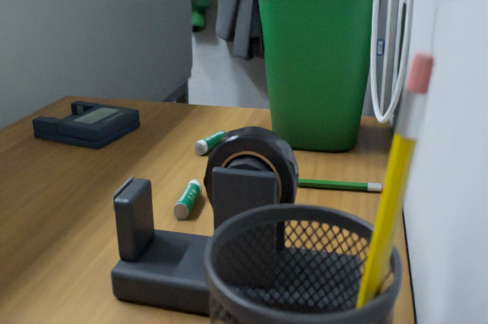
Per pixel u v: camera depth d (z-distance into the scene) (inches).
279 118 23.11
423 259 12.72
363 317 6.75
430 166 12.73
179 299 12.91
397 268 7.60
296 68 21.84
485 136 7.51
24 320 12.72
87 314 12.98
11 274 14.55
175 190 19.67
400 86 14.46
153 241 14.50
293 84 22.16
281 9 20.99
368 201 18.72
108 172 21.26
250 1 70.84
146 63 51.54
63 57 36.17
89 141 23.76
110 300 13.52
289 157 12.10
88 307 13.24
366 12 20.35
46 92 34.35
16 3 30.42
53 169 21.57
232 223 8.98
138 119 26.38
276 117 23.25
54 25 34.72
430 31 14.26
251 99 82.91
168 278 12.92
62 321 12.72
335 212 9.29
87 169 21.56
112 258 15.37
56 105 30.39
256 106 83.06
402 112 6.16
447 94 10.98
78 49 38.16
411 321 12.65
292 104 22.53
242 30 71.92
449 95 10.73
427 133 13.65
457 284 8.65
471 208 8.08
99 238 16.43
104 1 41.72
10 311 13.03
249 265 12.35
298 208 9.50
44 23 33.52
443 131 11.19
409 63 19.73
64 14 35.88
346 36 20.76
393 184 6.47
